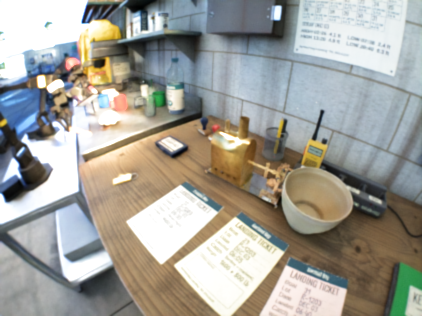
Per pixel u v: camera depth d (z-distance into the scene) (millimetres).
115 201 356
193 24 794
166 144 592
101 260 656
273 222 365
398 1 272
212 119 866
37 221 755
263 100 688
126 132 671
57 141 710
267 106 686
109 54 1061
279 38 555
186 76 963
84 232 700
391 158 428
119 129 688
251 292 219
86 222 764
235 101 785
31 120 2260
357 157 508
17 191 332
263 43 601
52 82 378
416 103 337
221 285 228
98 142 574
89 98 627
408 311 114
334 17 412
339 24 411
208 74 841
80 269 552
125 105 900
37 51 5638
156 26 695
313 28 466
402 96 362
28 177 385
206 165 539
